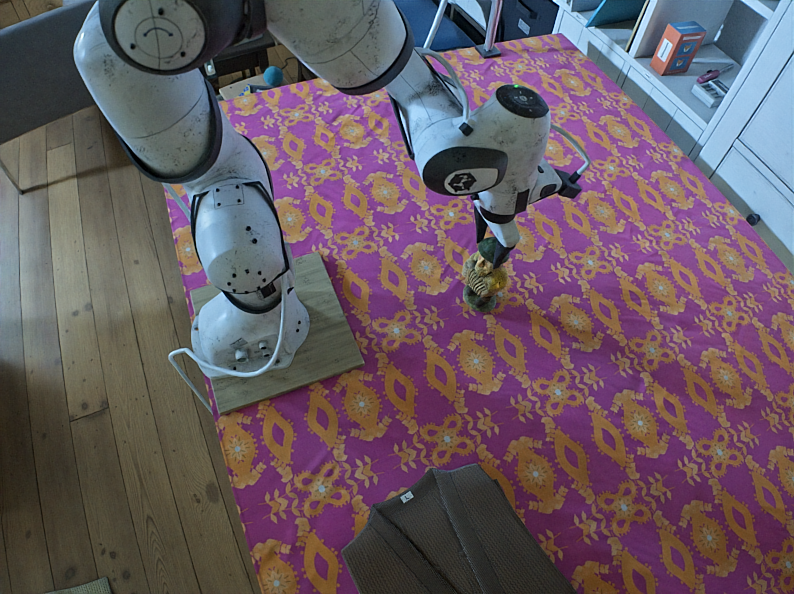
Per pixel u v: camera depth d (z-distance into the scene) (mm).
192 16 354
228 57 1794
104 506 1461
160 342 1771
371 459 855
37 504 1445
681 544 786
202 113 517
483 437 882
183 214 1128
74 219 2060
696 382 947
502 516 771
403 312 1011
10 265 1923
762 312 1040
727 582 751
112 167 2229
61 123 2396
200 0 350
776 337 1007
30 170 2215
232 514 1475
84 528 1421
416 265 1073
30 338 1753
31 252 1962
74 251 1970
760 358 979
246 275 614
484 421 897
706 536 792
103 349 1745
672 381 948
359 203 1160
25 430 1569
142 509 1465
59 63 1802
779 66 1027
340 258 1076
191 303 1005
